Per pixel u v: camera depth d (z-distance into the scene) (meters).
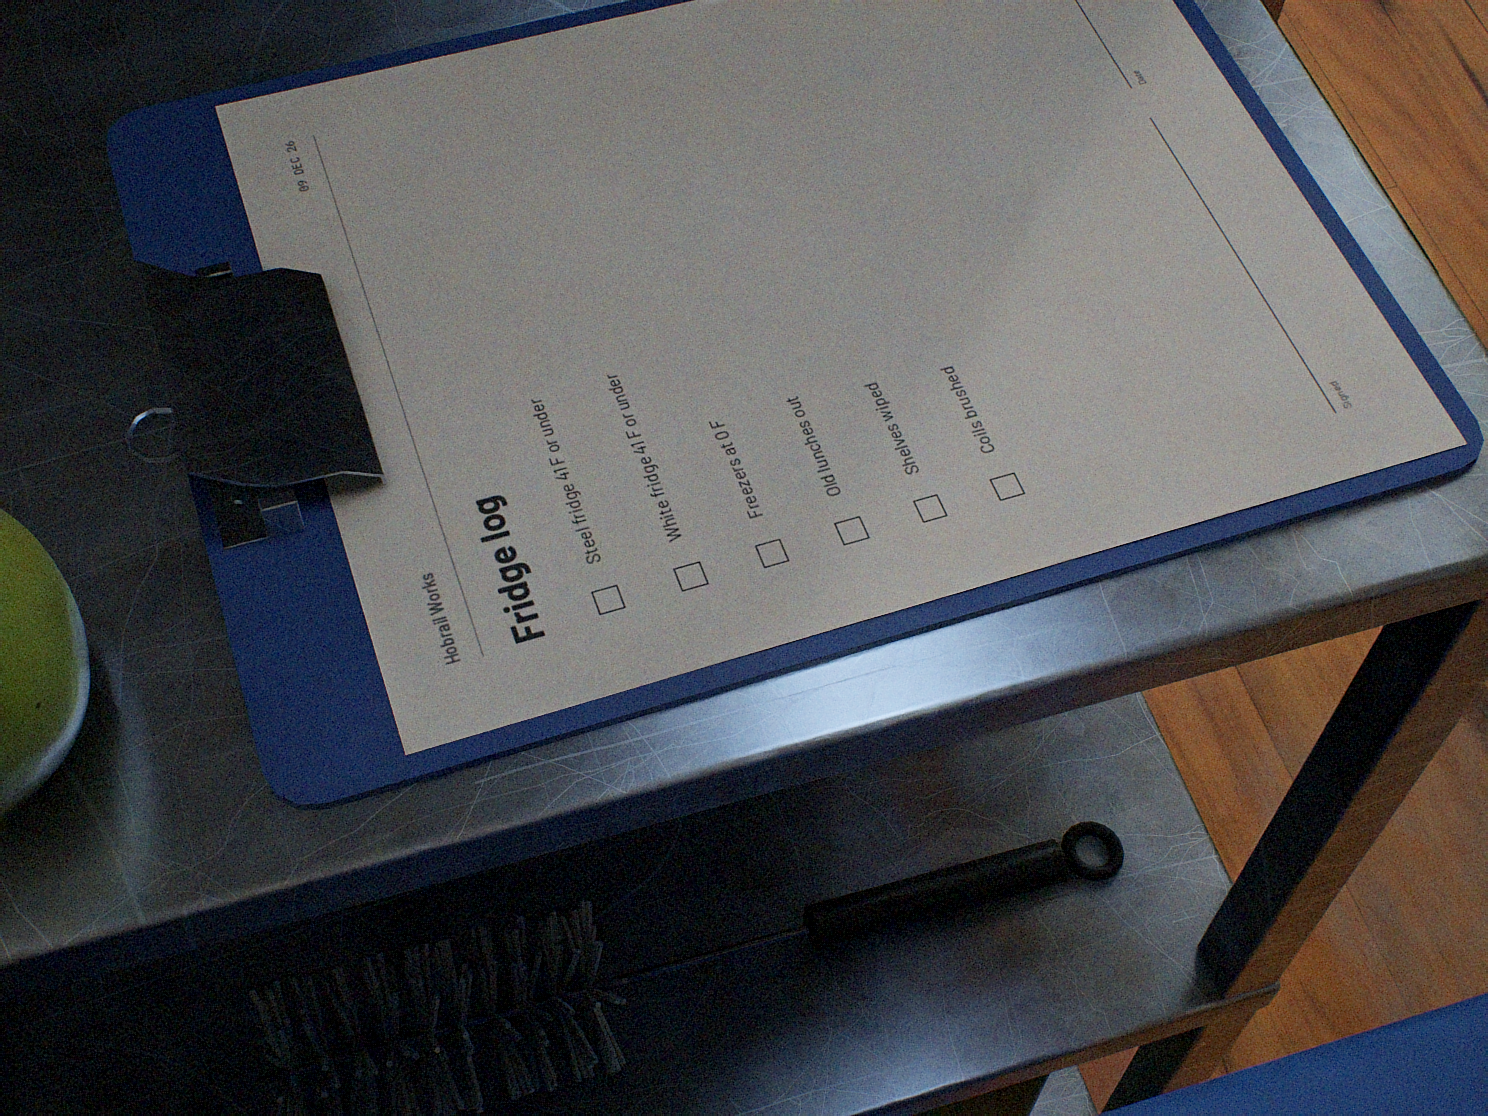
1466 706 0.589
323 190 0.555
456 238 0.546
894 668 0.482
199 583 0.489
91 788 0.458
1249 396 0.525
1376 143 1.857
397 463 0.506
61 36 0.588
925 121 0.575
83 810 0.455
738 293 0.539
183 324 0.503
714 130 0.571
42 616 0.422
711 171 0.562
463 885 0.791
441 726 0.466
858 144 0.569
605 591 0.487
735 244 0.548
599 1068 0.753
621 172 0.561
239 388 0.501
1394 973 1.418
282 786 0.457
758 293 0.539
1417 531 0.508
